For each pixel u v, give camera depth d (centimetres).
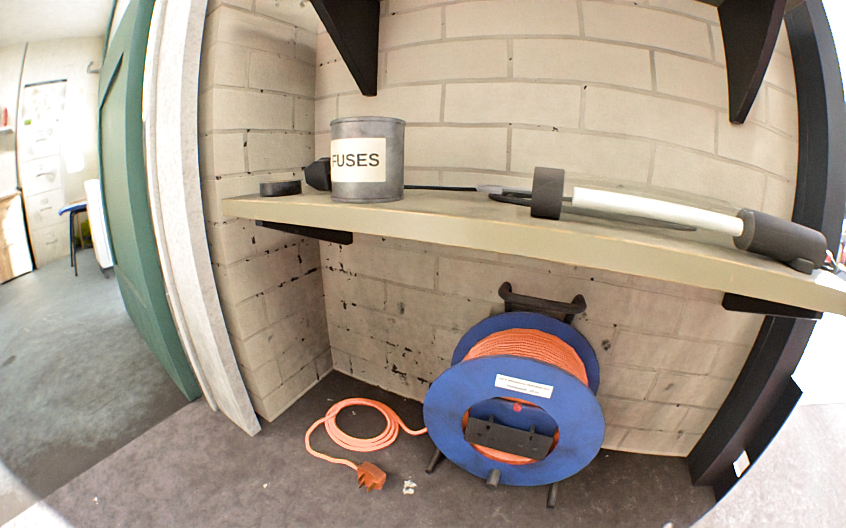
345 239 58.7
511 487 43.8
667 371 39.7
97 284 112.6
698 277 15.7
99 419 40.9
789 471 19.0
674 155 31.8
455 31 40.2
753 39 13.8
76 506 17.9
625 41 29.7
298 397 65.1
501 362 35.4
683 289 35.8
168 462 39.3
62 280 110.6
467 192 41.7
